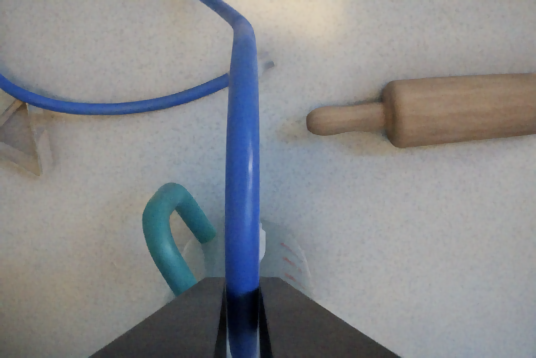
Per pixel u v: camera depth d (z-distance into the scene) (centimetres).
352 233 32.6
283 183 31.4
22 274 33.6
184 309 8.2
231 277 10.1
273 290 9.9
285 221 32.3
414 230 32.7
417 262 33.5
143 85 29.2
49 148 30.2
